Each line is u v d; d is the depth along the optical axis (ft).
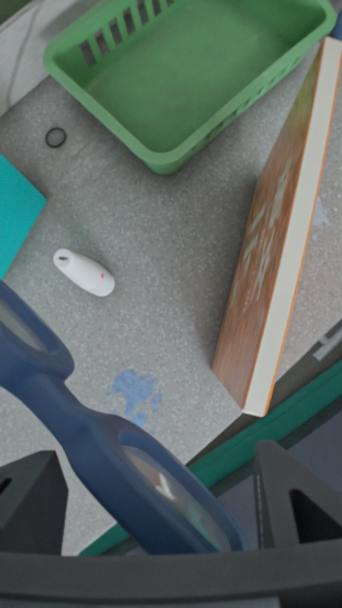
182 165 1.572
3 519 0.274
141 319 1.586
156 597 0.205
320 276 1.594
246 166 1.611
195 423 1.571
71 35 1.335
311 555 0.219
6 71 1.436
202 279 1.592
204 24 1.627
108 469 0.359
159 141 1.604
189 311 1.587
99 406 1.572
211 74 1.617
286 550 0.222
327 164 1.612
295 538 0.315
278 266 0.737
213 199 1.605
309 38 1.332
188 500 0.457
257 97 1.566
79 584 0.211
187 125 1.607
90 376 1.577
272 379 0.728
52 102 1.622
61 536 0.383
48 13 1.335
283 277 0.735
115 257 1.595
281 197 0.875
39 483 0.345
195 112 1.610
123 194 1.605
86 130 1.616
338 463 3.343
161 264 1.594
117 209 1.603
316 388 3.746
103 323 1.585
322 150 0.745
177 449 1.566
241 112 1.582
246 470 3.492
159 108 1.610
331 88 0.750
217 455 3.721
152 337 1.583
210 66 1.619
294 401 3.741
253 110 1.621
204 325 1.585
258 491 0.392
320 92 0.750
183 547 0.343
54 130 1.616
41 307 1.587
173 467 0.504
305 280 1.593
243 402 0.729
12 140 1.615
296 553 0.220
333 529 0.329
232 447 3.724
